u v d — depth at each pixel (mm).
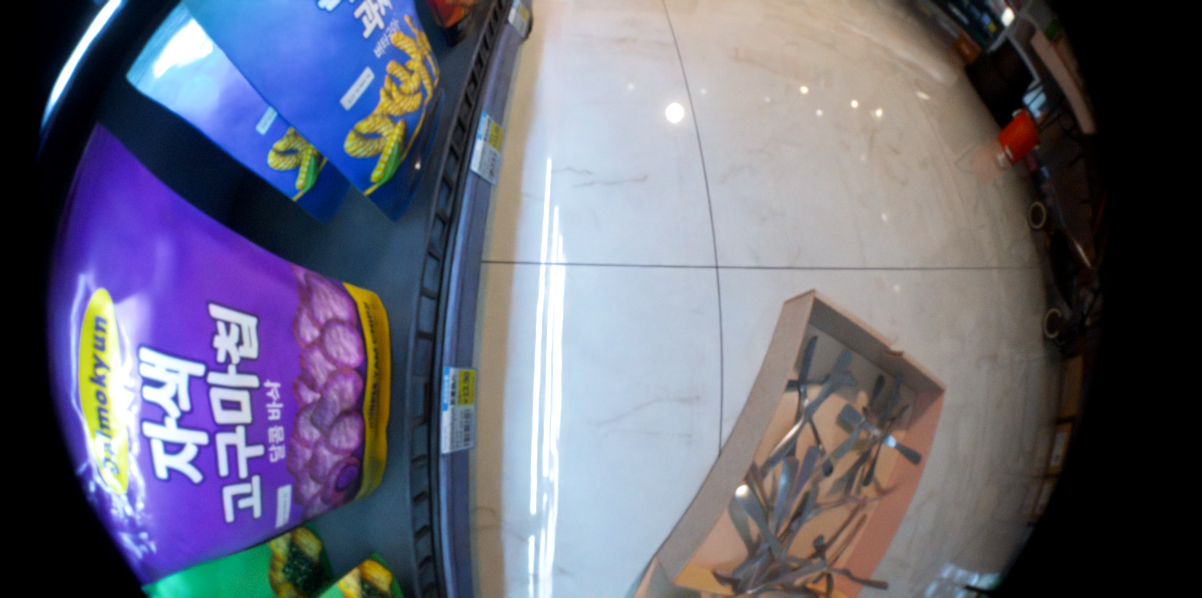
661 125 463
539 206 425
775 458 285
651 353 364
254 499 70
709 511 255
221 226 98
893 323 353
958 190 430
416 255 260
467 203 278
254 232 276
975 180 442
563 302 386
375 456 194
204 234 80
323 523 180
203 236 79
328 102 146
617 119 468
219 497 51
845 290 375
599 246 406
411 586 165
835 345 349
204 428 57
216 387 71
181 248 66
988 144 501
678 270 394
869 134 468
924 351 332
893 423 299
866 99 501
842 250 394
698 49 525
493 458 329
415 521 190
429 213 233
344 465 142
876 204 418
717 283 387
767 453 309
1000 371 275
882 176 436
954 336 330
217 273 83
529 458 329
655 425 338
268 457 87
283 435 101
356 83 158
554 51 523
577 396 352
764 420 276
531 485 319
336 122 159
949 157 461
